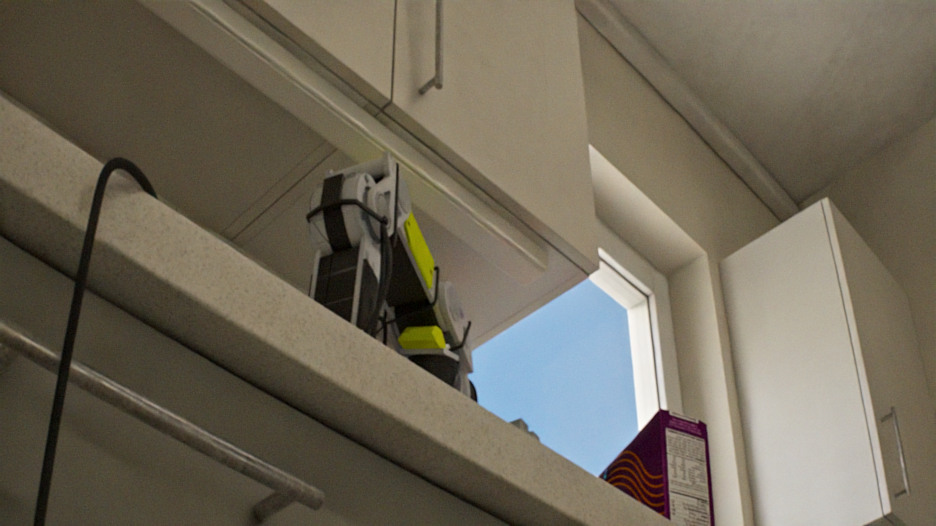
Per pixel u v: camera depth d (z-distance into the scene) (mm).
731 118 2971
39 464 465
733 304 2624
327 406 610
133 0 1157
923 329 2746
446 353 1256
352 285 1062
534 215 1433
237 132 1311
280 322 577
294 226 1439
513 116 1489
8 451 455
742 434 2462
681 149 2809
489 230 1406
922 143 2957
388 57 1311
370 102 1284
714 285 2646
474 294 1550
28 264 500
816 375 2368
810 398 2358
